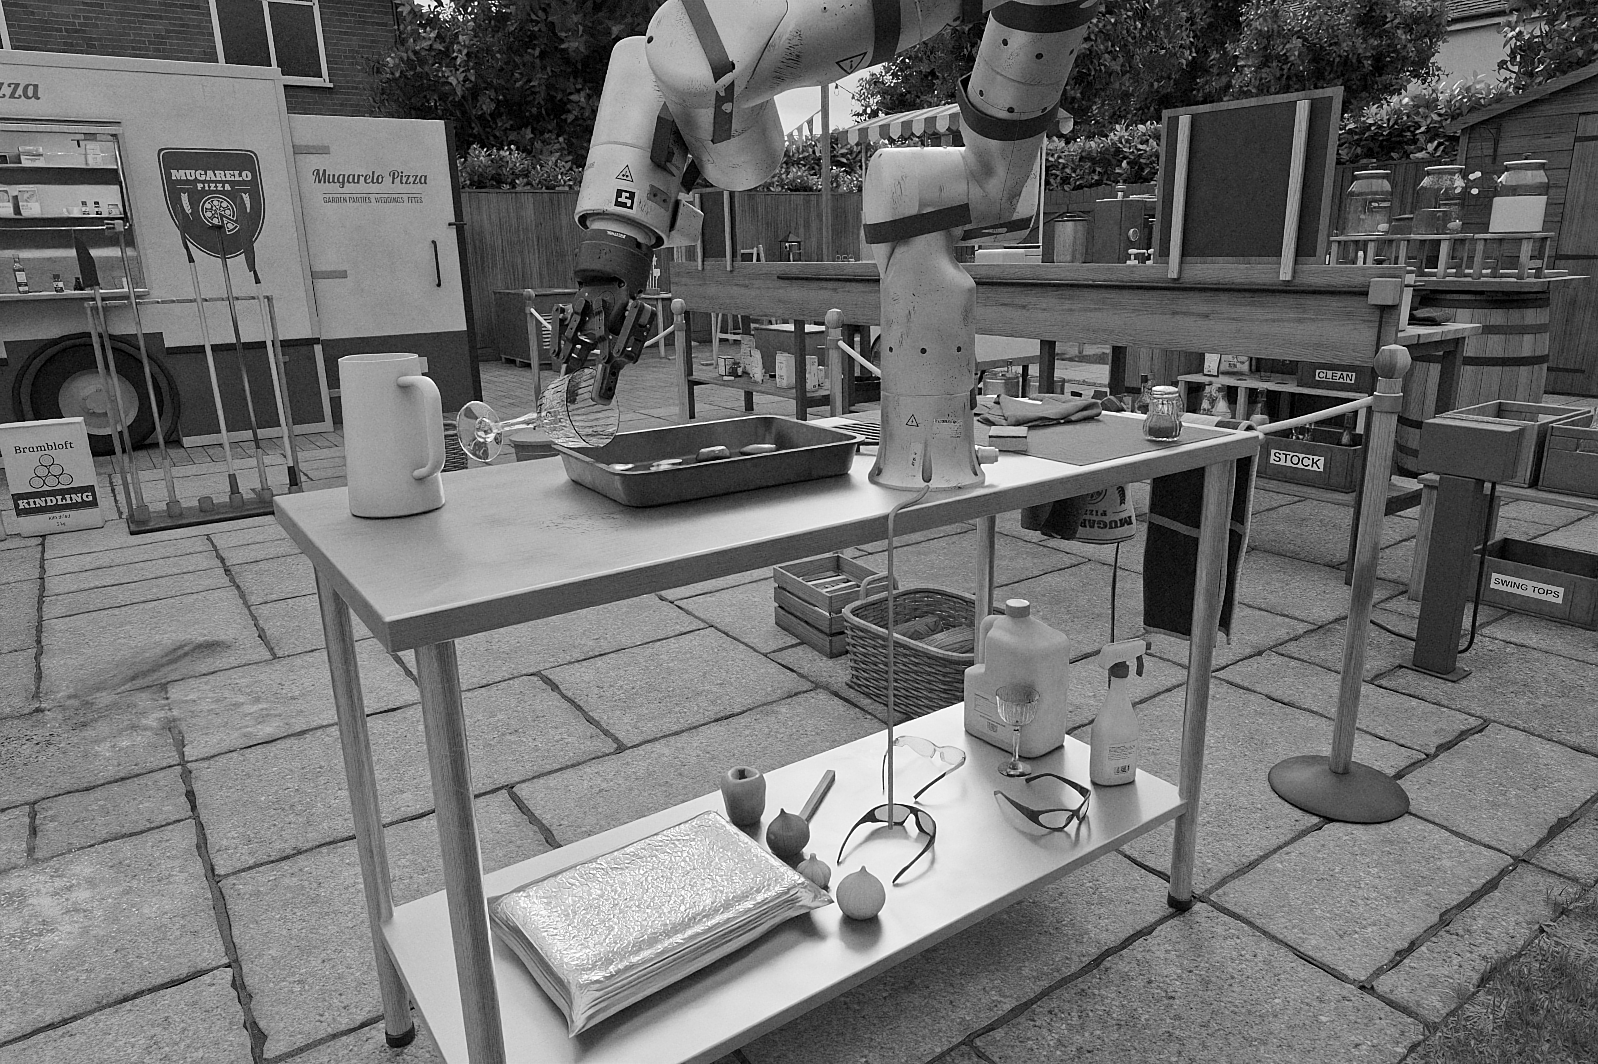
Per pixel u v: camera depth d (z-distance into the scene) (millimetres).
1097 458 1501
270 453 6406
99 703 2870
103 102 6043
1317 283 3442
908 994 1695
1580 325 7234
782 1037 1610
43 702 2885
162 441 4774
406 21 12855
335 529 1219
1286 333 3560
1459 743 2475
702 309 6792
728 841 1648
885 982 1724
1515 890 1924
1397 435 5098
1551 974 1672
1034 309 4467
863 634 2733
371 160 7000
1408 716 2617
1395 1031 1594
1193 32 29524
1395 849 2060
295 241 6764
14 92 5806
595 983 1332
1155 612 1916
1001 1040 1594
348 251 7042
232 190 6503
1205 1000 1668
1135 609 3406
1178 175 3770
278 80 6519
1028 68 1105
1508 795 2245
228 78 6369
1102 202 4203
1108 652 1821
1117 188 4185
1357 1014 1630
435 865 2082
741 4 899
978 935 1834
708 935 1424
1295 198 3433
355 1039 1627
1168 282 3904
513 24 13884
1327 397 5734
